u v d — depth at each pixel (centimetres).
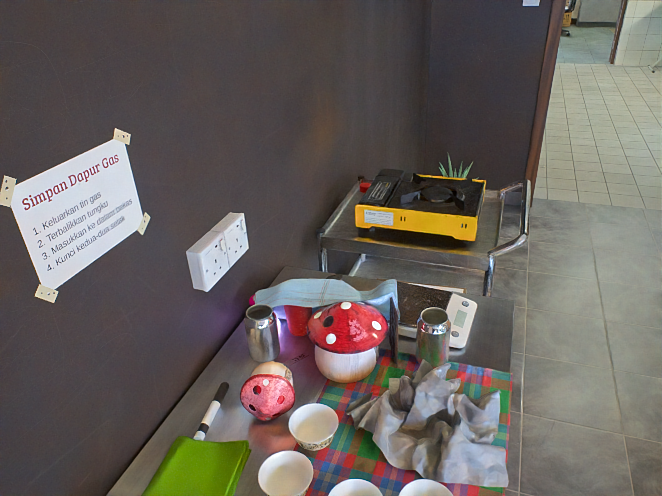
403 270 191.7
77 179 70.6
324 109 157.9
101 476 83.3
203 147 98.6
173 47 86.3
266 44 117.1
